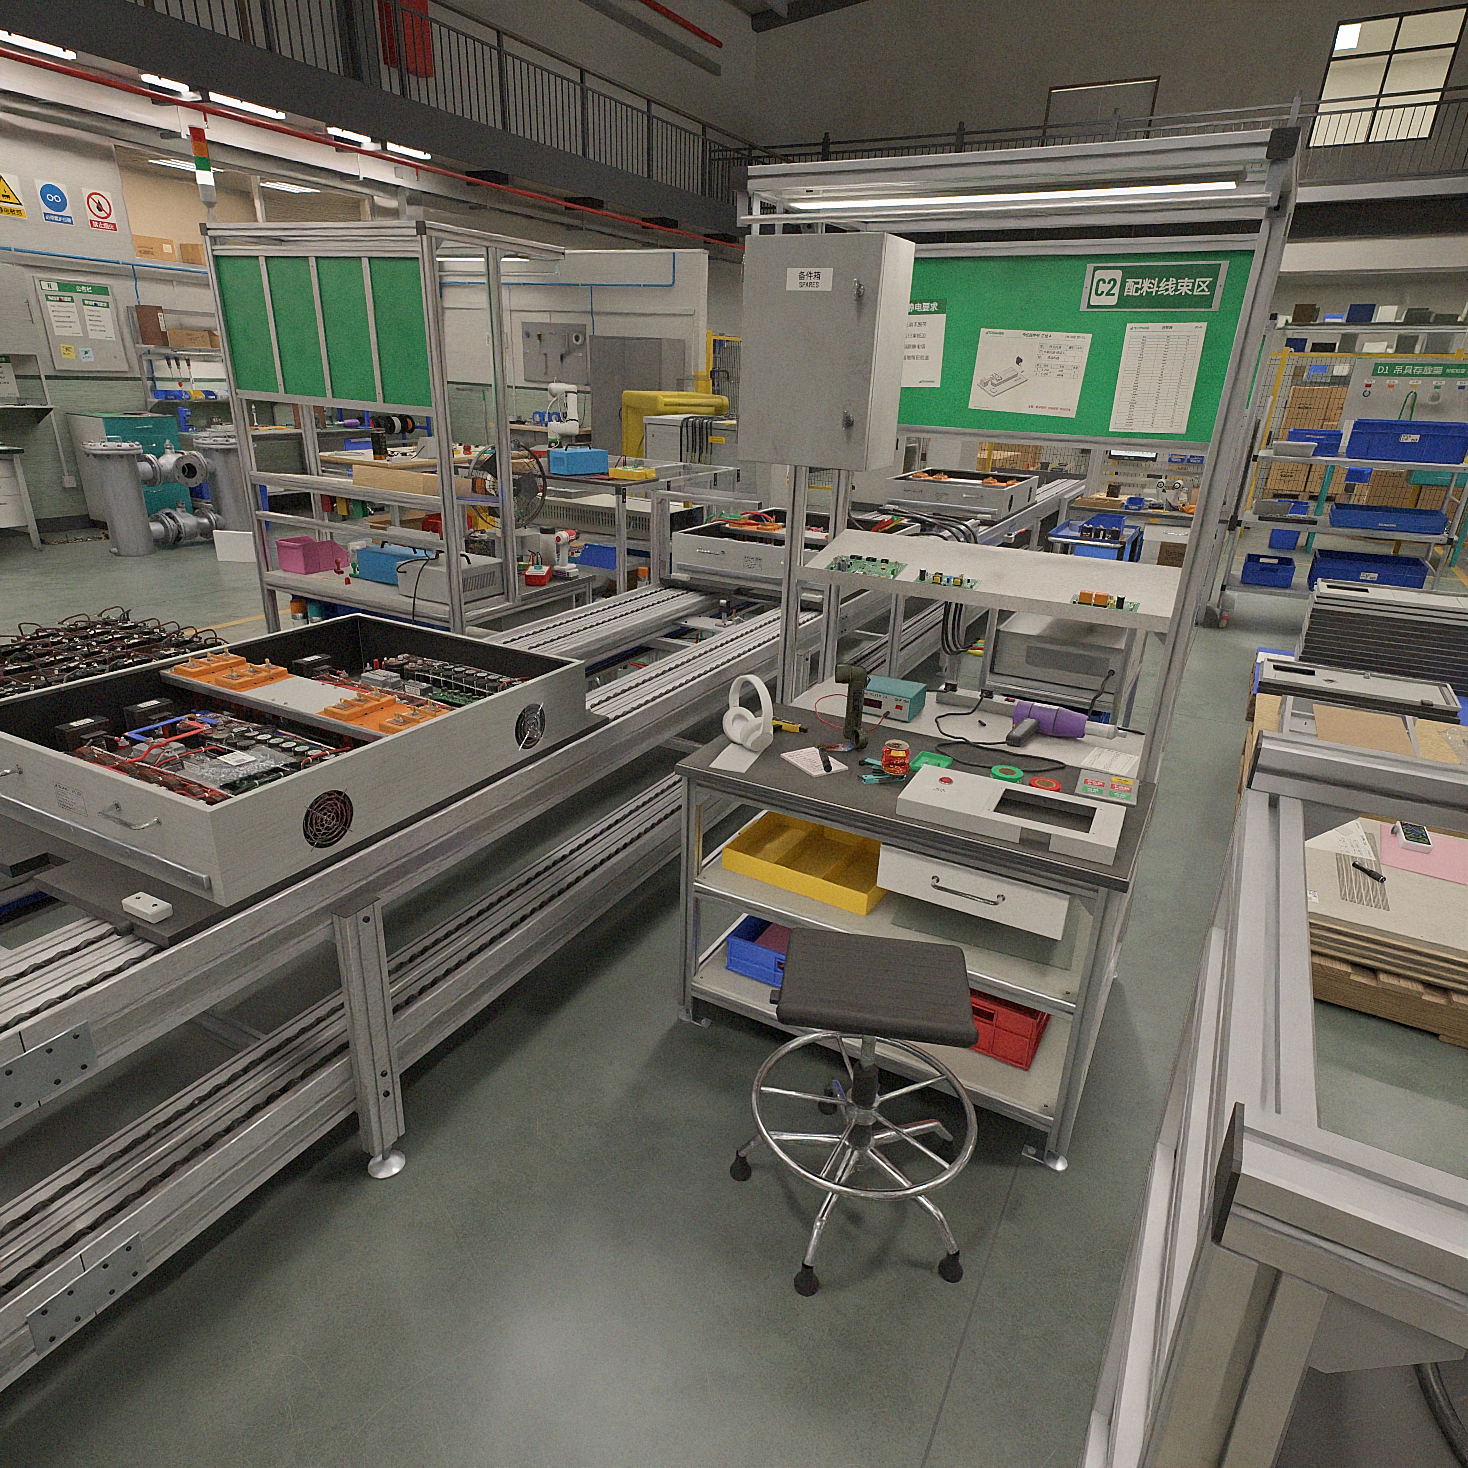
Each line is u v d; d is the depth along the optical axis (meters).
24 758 1.777
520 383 11.101
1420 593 5.177
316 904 1.761
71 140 7.769
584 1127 2.171
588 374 10.629
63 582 6.606
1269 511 6.665
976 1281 1.854
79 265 7.956
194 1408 1.599
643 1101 2.252
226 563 7.376
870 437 1.977
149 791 1.611
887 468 11.088
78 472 8.254
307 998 2.563
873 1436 1.587
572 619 3.555
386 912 2.958
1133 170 1.627
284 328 3.449
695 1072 2.348
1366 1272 0.344
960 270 2.398
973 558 2.526
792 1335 1.738
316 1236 1.894
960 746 2.419
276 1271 1.824
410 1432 1.569
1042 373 2.379
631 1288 1.810
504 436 3.496
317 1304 1.765
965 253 2.371
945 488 6.169
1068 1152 2.163
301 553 3.858
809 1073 2.360
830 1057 2.417
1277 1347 0.370
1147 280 2.217
